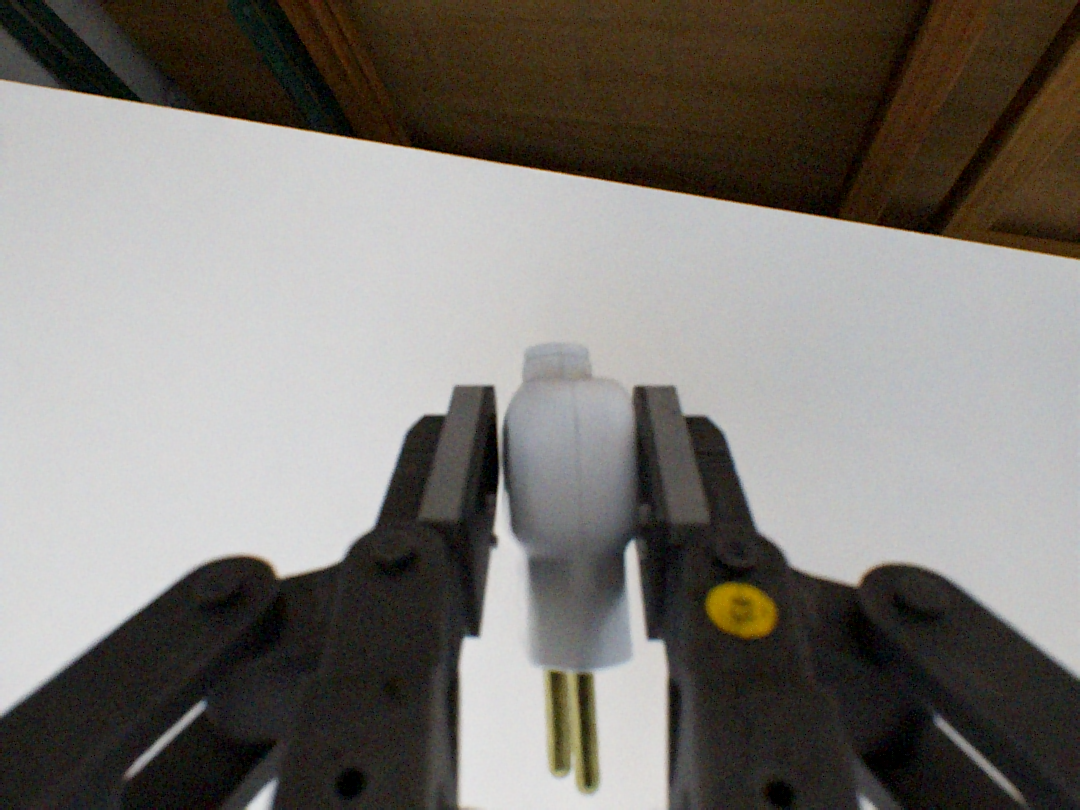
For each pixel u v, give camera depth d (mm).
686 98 838
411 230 312
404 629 73
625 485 103
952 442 259
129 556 320
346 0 823
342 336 312
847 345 270
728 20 706
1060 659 244
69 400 336
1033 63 662
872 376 267
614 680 273
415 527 86
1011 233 935
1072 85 574
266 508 310
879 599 75
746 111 833
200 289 329
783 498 268
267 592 78
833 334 272
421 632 73
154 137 344
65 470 332
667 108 865
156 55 1052
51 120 358
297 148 328
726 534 84
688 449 101
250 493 312
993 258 264
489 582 287
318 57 797
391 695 61
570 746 113
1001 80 691
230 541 311
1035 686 66
